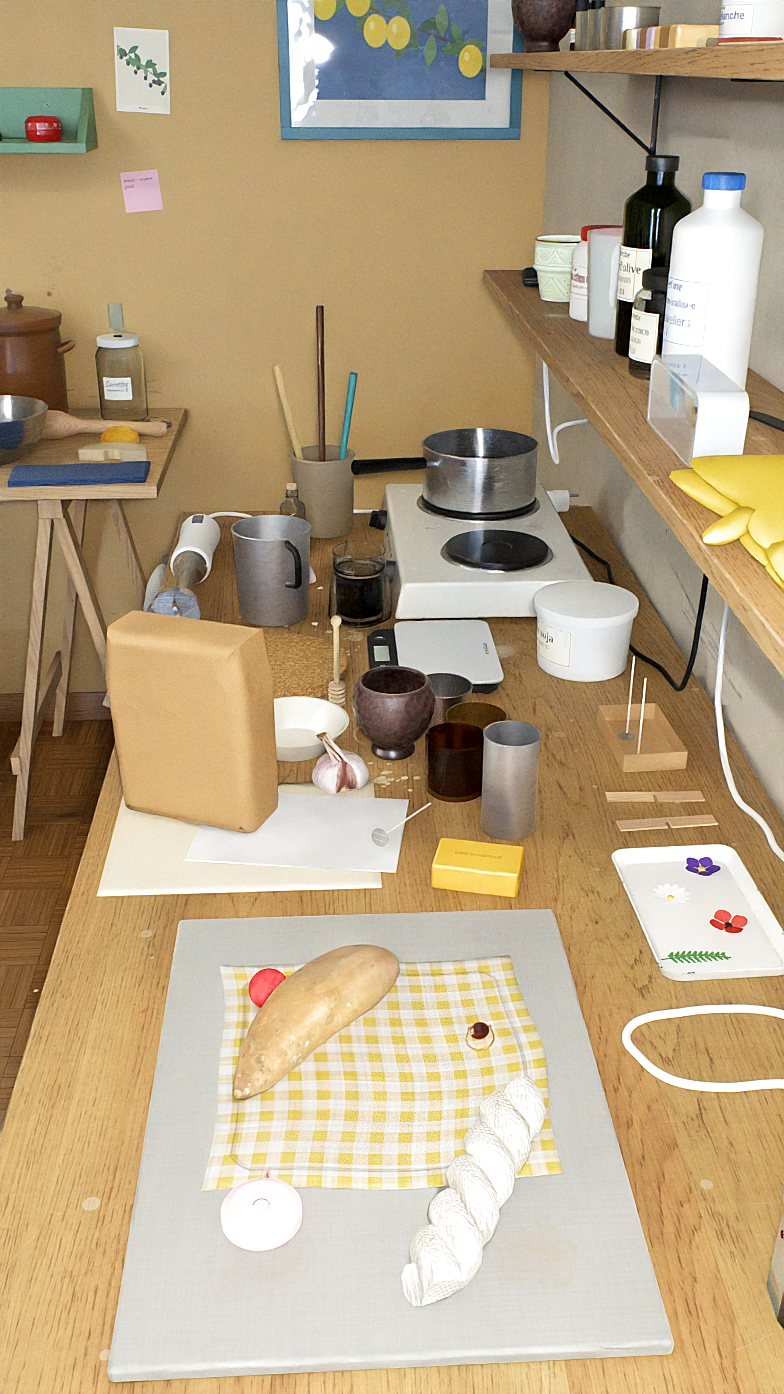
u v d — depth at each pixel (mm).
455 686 1513
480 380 2872
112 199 2662
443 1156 887
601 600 1601
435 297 2787
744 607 793
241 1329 767
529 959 1085
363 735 1469
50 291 2735
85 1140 917
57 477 2330
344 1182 866
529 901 1180
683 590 1716
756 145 1391
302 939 1108
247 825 1261
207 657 1190
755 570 834
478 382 2874
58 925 2421
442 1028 1006
